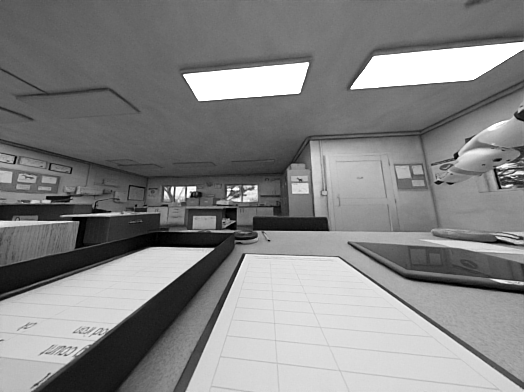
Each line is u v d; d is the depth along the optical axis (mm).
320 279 176
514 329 106
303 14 758
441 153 1751
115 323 110
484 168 390
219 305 131
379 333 101
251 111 1529
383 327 106
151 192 4733
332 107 1474
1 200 2051
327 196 1964
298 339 97
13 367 80
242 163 3281
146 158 2988
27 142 2226
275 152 2696
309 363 82
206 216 1704
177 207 3905
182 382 74
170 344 96
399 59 967
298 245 338
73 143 2269
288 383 73
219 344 94
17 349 90
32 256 274
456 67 1025
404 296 146
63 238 317
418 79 1121
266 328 106
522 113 253
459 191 1596
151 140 2182
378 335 99
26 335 100
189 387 71
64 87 1210
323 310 124
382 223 1820
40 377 75
